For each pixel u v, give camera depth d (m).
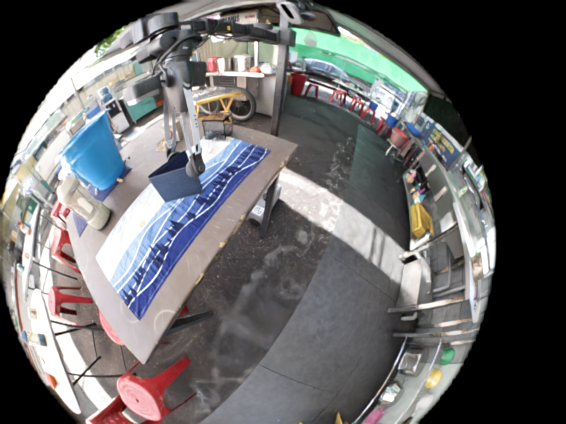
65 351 0.522
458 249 0.344
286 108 2.075
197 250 0.296
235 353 0.814
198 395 0.670
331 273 1.001
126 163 0.426
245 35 0.131
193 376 0.735
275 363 0.782
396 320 0.807
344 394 0.613
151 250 0.294
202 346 0.828
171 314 0.248
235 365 0.782
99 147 0.241
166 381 0.490
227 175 0.368
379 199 1.282
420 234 0.867
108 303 0.245
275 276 1.006
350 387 0.632
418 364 0.314
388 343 0.736
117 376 0.530
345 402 0.569
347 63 2.710
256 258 1.052
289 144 0.428
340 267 1.016
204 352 0.812
